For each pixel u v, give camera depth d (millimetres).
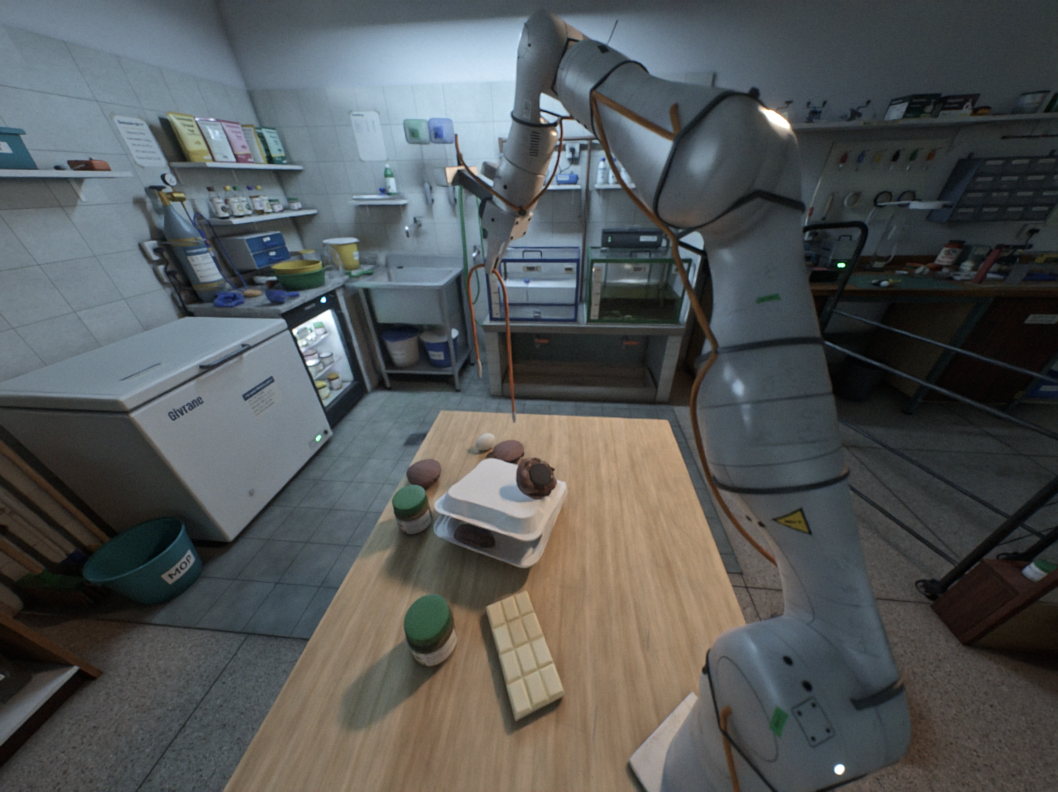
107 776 1050
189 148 1883
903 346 2556
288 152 2516
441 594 627
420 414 2599
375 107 2327
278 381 1884
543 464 695
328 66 2248
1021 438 2278
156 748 1097
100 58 1632
